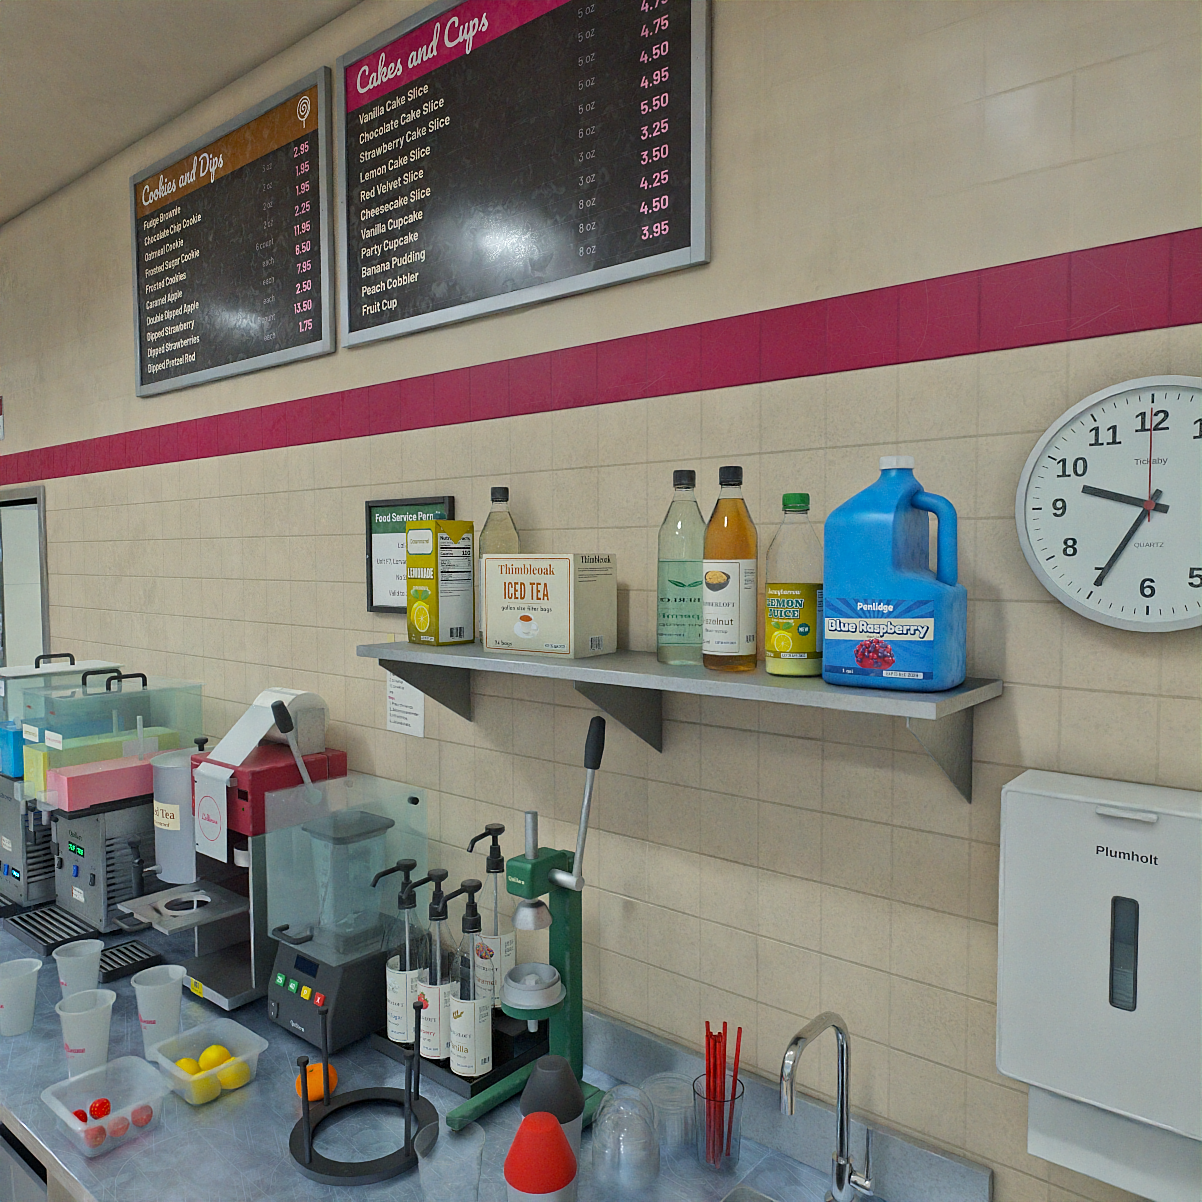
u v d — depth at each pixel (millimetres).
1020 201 1204
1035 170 1192
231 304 2408
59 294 3114
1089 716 1179
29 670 2508
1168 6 1093
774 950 1483
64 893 2427
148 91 2427
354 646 2156
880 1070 1378
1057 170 1175
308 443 2235
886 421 1330
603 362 1651
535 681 1792
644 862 1642
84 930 2334
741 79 1454
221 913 1900
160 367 2664
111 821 2289
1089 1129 1144
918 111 1282
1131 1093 1060
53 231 3123
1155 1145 1099
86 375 3008
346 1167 1415
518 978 1581
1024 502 1178
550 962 1608
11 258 3365
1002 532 1236
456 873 1963
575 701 1729
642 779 1637
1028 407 1209
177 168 2554
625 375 1621
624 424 1629
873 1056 1384
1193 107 1081
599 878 1711
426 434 1963
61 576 3203
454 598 1740
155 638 2782
